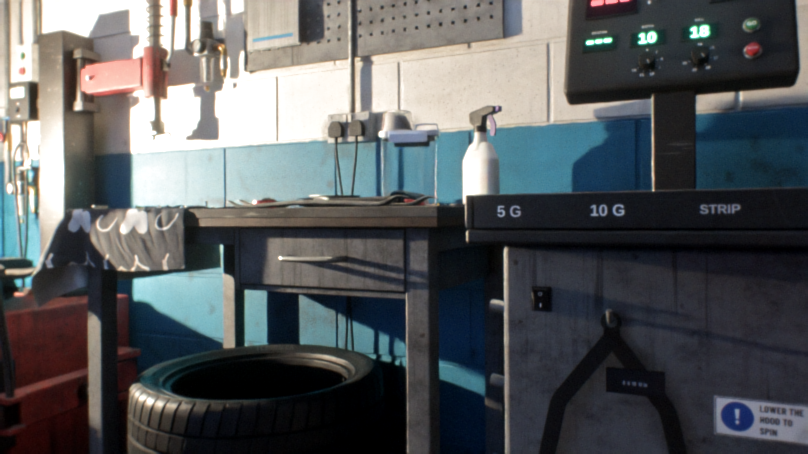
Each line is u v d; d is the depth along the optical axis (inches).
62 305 78.53
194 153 85.57
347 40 74.30
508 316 35.77
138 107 90.04
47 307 76.70
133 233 55.47
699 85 45.70
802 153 55.49
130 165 90.79
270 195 80.14
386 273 46.48
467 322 68.83
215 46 80.59
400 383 72.40
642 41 47.77
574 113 63.87
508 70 66.82
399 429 72.42
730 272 30.96
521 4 66.21
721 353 31.13
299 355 73.52
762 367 30.38
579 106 63.66
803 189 27.98
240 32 82.12
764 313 30.34
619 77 47.71
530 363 35.21
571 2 51.58
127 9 90.95
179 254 53.38
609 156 62.44
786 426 29.95
